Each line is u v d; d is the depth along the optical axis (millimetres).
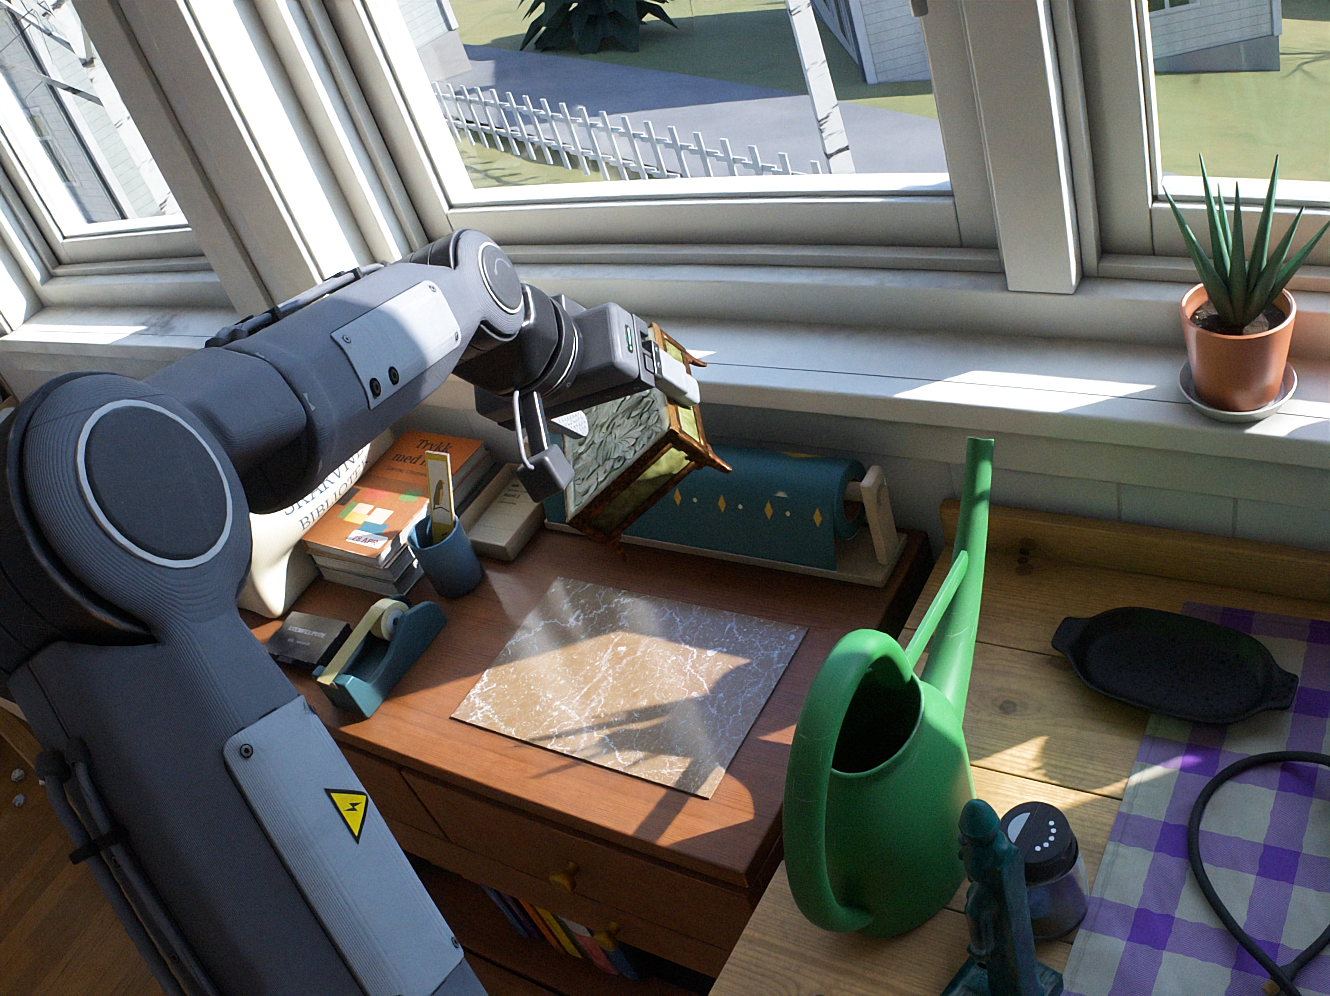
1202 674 860
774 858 906
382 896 349
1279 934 692
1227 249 787
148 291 1717
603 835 949
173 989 329
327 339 471
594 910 1088
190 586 337
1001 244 970
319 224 1294
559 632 1130
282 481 455
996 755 876
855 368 1024
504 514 1301
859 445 1061
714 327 1149
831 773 715
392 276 553
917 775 722
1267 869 730
